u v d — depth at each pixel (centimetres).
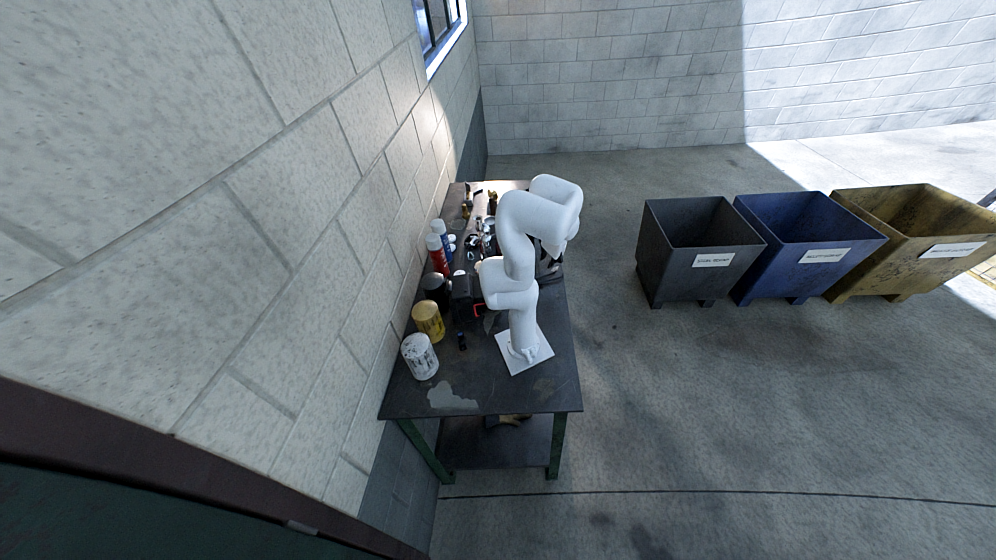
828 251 193.2
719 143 431.0
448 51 216.9
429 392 101.9
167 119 44.9
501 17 334.1
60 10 37.4
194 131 47.9
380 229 103.2
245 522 54.3
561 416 108.8
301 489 66.4
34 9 35.9
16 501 33.4
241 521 53.6
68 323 35.8
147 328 41.6
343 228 82.4
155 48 44.5
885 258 200.2
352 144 88.5
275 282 60.3
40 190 34.7
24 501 33.8
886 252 198.6
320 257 73.1
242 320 53.6
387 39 115.3
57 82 36.4
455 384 103.6
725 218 224.4
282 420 61.3
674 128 415.3
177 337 44.6
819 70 380.0
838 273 208.7
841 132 429.4
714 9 337.2
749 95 393.0
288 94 65.9
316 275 71.6
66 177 36.2
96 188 38.1
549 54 356.5
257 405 56.1
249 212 55.7
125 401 39.8
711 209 233.9
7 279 32.8
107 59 40.1
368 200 96.0
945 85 401.1
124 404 39.7
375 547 93.7
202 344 47.6
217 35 52.6
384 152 108.5
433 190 164.7
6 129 33.4
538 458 150.0
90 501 37.5
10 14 34.6
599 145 427.0
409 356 95.4
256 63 59.0
